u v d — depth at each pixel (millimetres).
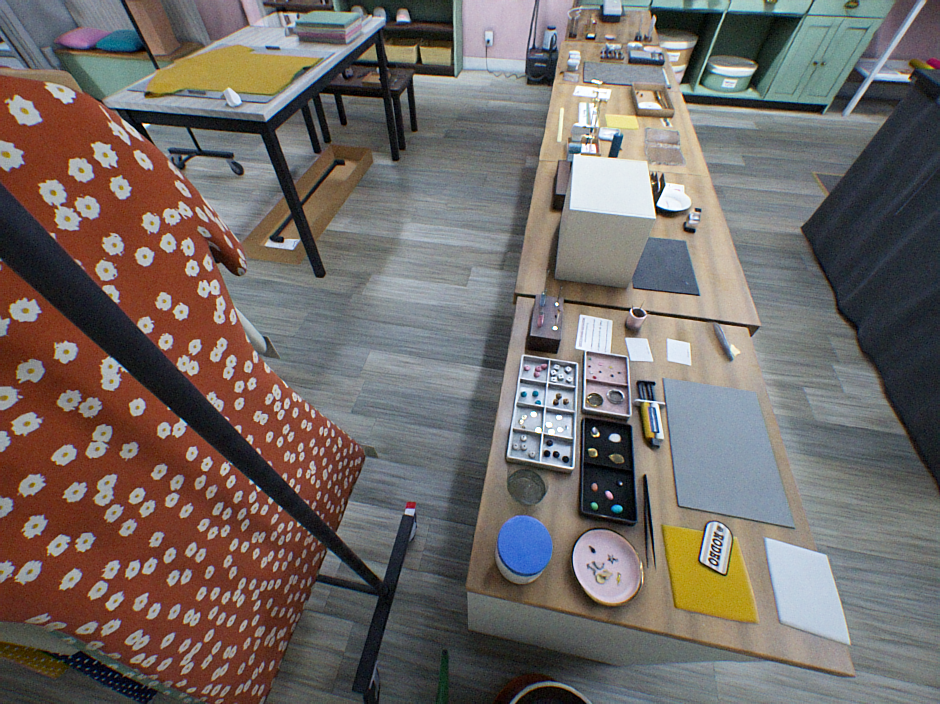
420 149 3309
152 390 316
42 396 324
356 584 1217
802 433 1702
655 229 1088
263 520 665
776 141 3406
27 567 335
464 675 1202
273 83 1796
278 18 2521
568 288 942
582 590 558
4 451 308
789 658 511
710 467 666
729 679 1197
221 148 3318
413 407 1780
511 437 697
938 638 1259
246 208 2764
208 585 558
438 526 1467
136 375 300
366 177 3026
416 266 2381
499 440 700
